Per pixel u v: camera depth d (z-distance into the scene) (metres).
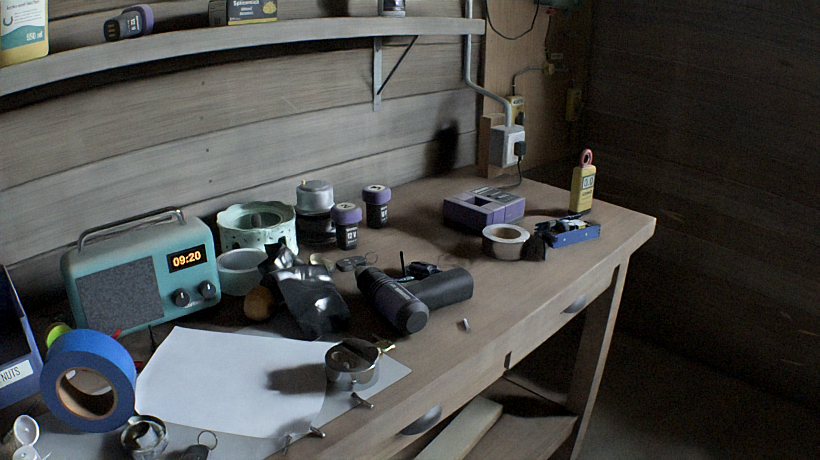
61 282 0.869
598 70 2.106
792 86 1.528
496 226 1.128
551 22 1.778
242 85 1.047
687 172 1.966
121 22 0.673
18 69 0.548
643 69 1.961
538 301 0.927
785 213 1.696
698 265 2.040
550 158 2.043
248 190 1.143
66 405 0.549
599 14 2.011
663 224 2.111
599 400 1.961
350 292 0.947
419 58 1.394
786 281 1.755
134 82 0.870
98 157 0.864
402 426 0.703
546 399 1.651
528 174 1.988
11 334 0.747
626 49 1.984
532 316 0.892
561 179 2.207
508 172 1.846
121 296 0.735
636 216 1.315
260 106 1.097
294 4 1.067
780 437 1.636
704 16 1.693
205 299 0.841
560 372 2.134
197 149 1.020
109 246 0.736
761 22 1.531
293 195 1.239
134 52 0.677
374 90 1.311
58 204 0.827
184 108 0.968
